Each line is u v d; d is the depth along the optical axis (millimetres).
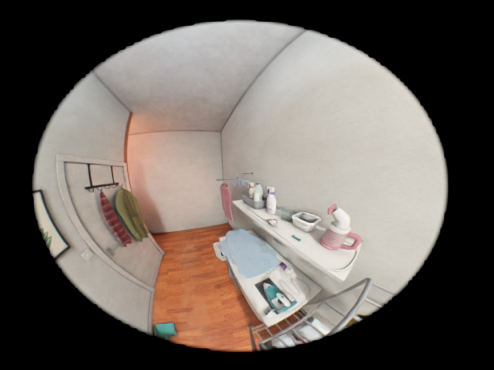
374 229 149
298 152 455
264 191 823
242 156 1126
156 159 1538
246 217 1283
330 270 131
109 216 434
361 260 145
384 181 134
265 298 252
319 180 377
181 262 1026
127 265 374
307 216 431
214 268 990
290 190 558
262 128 680
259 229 979
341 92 134
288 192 575
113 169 587
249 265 492
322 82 159
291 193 553
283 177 599
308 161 414
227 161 1755
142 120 880
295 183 516
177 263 988
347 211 260
